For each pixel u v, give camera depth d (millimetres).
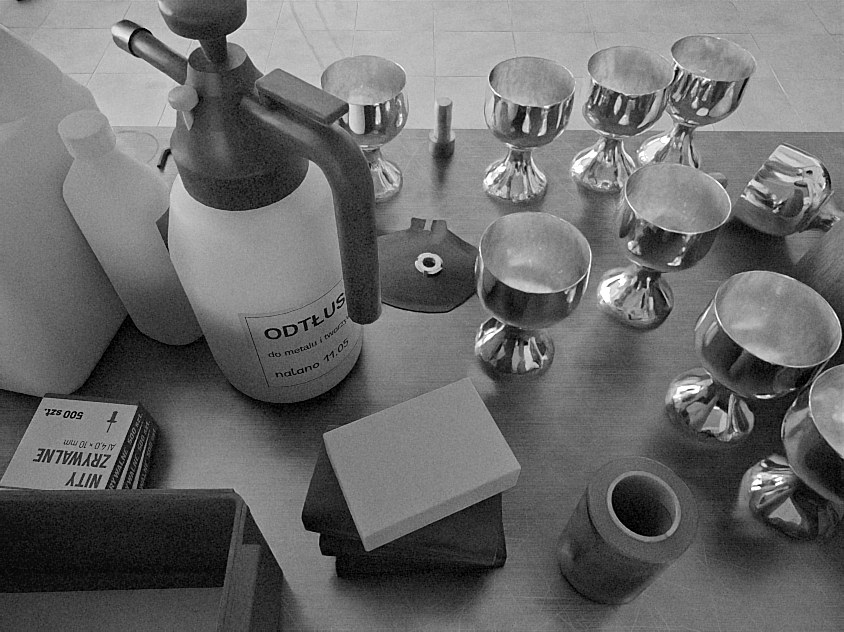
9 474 455
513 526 486
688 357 579
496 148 757
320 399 552
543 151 754
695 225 564
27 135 449
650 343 589
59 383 530
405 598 455
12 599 446
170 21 325
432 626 444
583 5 2642
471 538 378
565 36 2494
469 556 390
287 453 521
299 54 2409
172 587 455
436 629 443
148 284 513
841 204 701
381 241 653
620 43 2466
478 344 571
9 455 519
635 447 526
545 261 539
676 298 621
